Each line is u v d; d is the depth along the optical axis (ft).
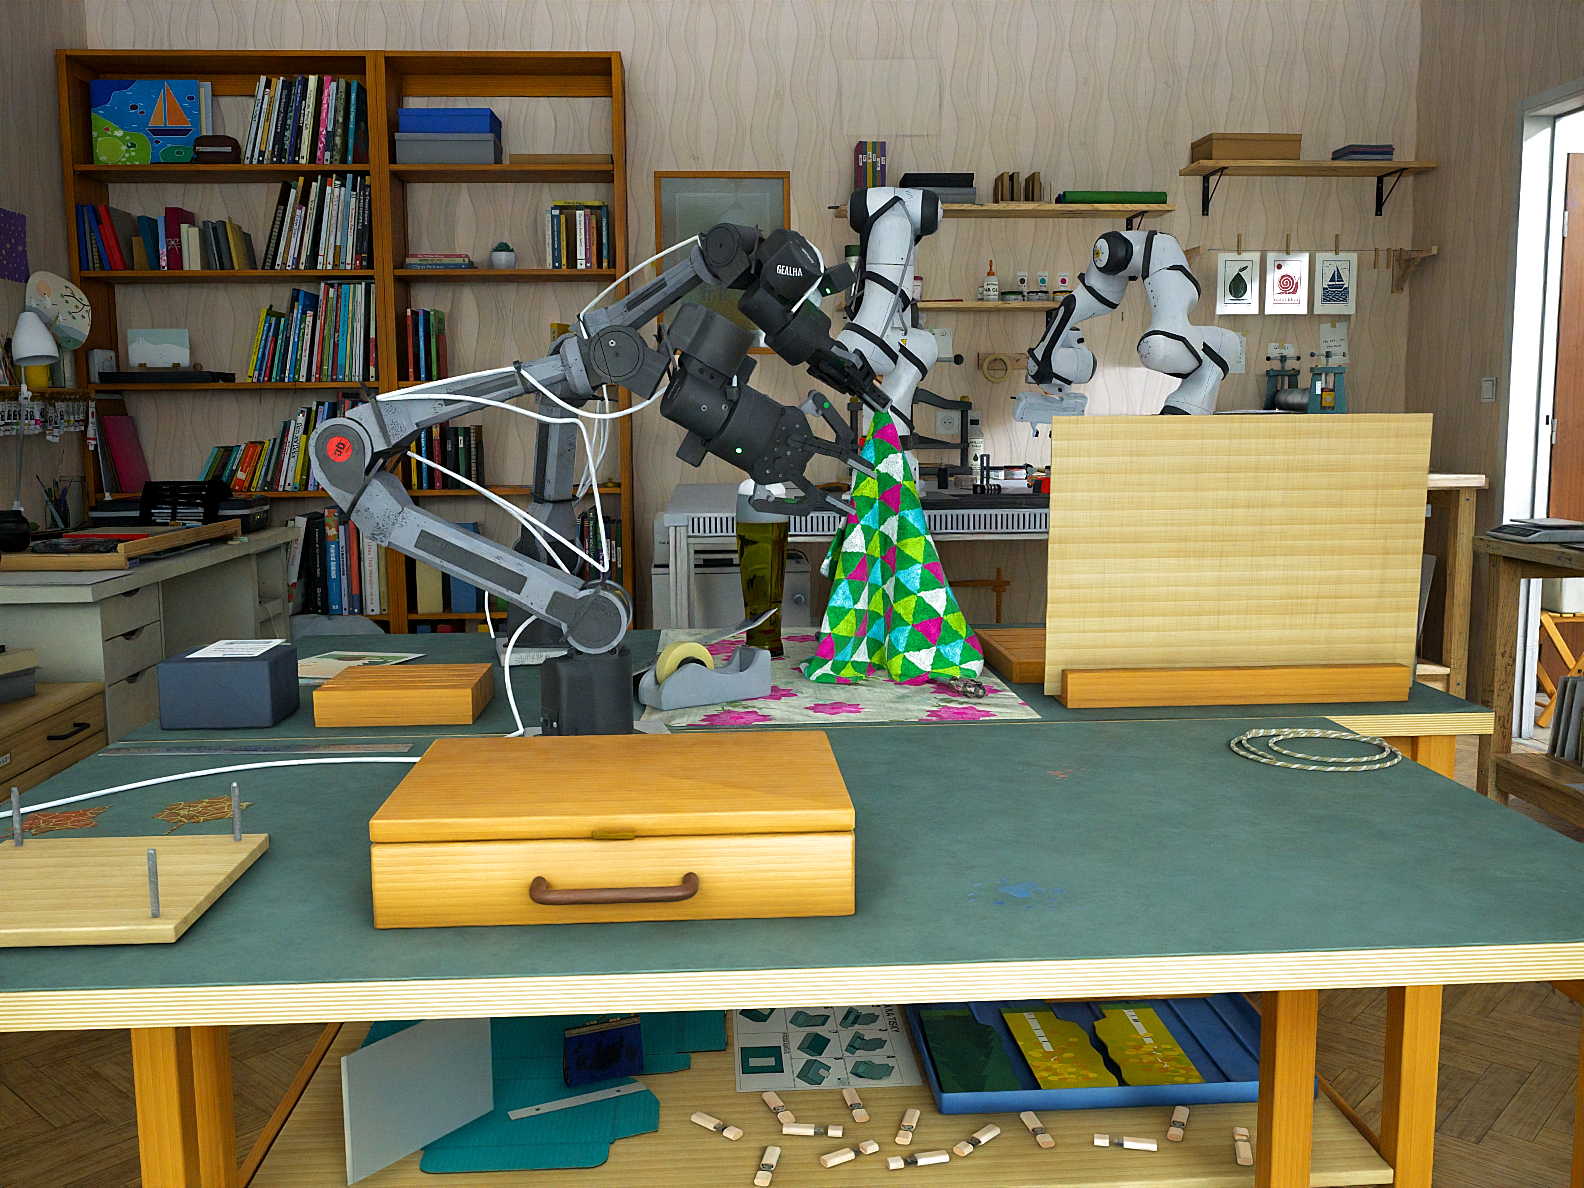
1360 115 16.691
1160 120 16.556
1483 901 3.156
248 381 15.380
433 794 3.214
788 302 5.514
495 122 15.610
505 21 15.971
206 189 15.997
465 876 3.037
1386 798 3.994
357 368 15.443
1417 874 3.343
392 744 4.725
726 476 16.762
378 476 4.383
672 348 4.353
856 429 15.868
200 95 15.475
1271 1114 4.999
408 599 15.868
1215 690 5.260
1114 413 16.952
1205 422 5.171
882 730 4.898
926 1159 5.506
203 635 13.762
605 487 15.834
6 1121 7.208
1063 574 5.241
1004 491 12.649
